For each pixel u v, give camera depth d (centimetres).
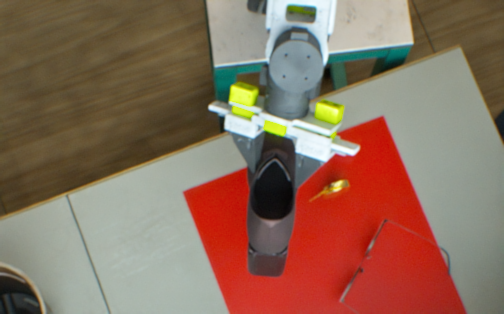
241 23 138.3
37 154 225.8
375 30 138.3
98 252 136.3
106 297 135.4
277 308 135.0
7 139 226.3
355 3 138.8
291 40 96.8
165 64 229.1
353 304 135.2
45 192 224.5
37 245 136.5
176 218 137.1
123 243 136.5
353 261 136.0
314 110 139.5
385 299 135.3
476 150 138.7
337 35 138.1
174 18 230.8
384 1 138.9
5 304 134.5
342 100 139.7
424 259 136.1
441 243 136.7
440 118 139.4
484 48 230.0
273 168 127.7
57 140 226.3
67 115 227.2
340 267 135.9
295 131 110.5
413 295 135.4
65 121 227.0
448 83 140.2
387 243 136.4
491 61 229.5
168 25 230.6
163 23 230.6
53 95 227.9
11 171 225.2
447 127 139.2
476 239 136.8
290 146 126.3
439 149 138.7
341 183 131.8
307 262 136.0
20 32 230.2
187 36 230.2
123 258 136.2
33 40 229.9
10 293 134.9
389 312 135.0
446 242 136.7
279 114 109.6
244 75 228.8
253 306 135.1
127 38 230.1
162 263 136.1
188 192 137.4
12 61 229.1
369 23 138.4
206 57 229.4
